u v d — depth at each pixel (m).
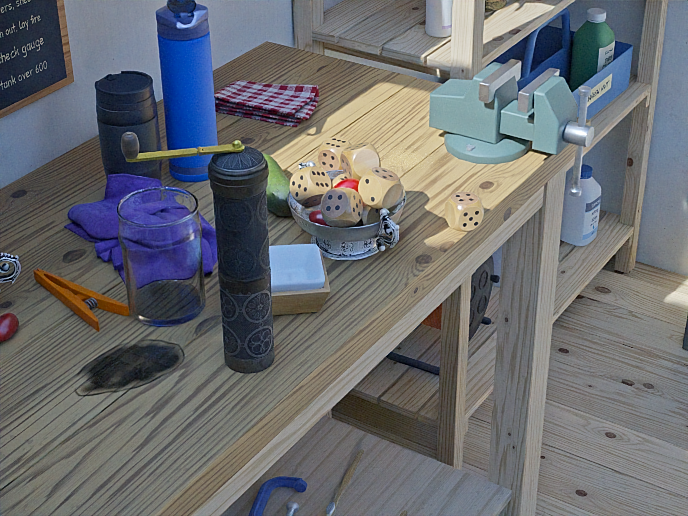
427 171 1.822
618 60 2.867
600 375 2.901
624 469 2.629
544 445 2.696
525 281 2.074
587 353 2.972
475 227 1.677
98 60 1.895
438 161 1.848
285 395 1.388
